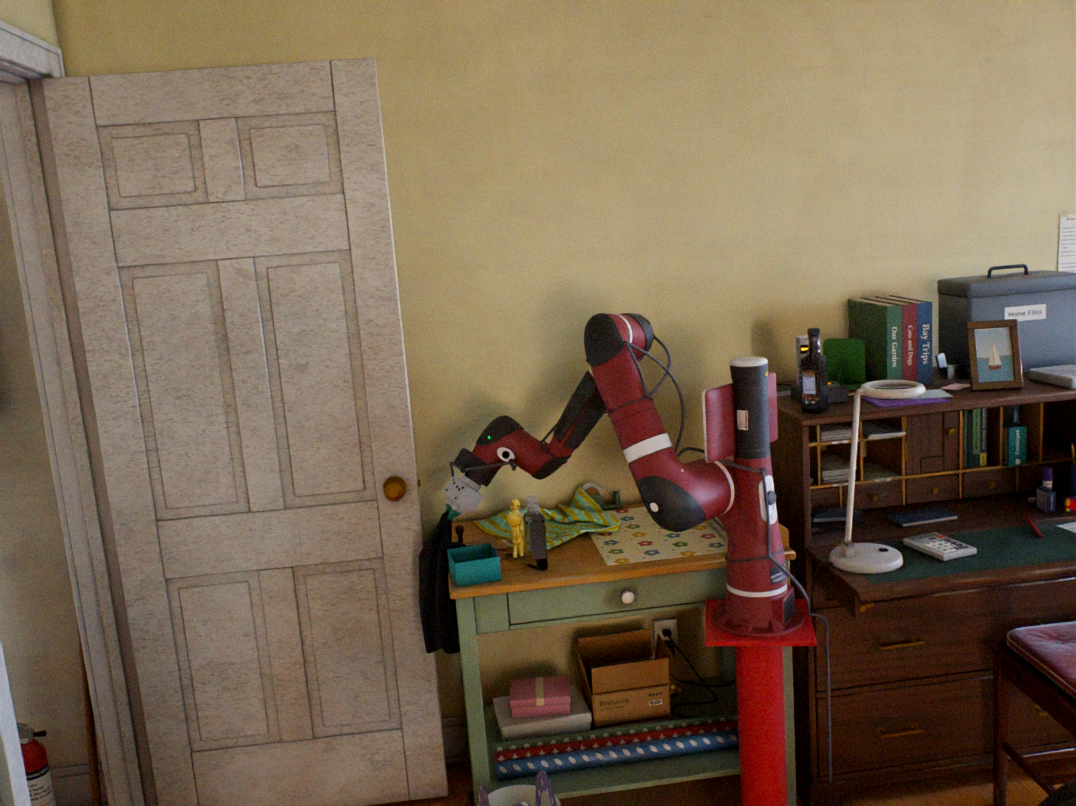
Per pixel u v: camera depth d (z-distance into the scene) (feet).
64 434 8.675
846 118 9.529
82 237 8.283
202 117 8.199
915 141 9.652
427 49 8.954
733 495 7.445
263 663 9.106
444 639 8.480
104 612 8.954
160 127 8.207
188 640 8.989
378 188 8.424
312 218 8.419
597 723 9.257
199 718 9.130
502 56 9.043
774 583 7.443
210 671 9.059
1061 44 9.661
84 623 9.004
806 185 9.596
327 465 8.817
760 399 7.272
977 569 7.699
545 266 9.424
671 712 9.538
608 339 7.386
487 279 9.379
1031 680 7.944
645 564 8.141
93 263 8.328
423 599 8.420
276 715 9.206
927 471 9.295
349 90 8.263
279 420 8.723
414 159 9.107
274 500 8.821
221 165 8.279
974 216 9.858
